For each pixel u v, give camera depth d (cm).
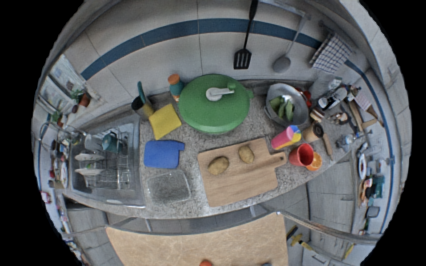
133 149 48.2
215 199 42.5
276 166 48.0
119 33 17.5
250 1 19.3
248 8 22.1
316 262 47.2
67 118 34.2
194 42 33.2
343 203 56.8
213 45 36.3
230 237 44.2
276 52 42.1
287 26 27.8
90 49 14.1
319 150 53.2
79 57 12.2
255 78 59.4
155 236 40.7
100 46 16.5
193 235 43.6
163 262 33.6
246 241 43.3
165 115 53.4
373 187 32.4
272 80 60.7
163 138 51.3
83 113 37.9
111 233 33.8
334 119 62.0
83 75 20.3
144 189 42.7
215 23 27.2
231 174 46.2
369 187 37.7
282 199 123.6
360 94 52.4
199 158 47.7
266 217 48.4
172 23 23.5
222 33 31.7
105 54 20.9
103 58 21.7
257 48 39.9
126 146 48.9
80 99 32.3
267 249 40.8
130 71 34.6
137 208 39.0
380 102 31.3
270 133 54.8
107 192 38.9
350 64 40.1
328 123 60.1
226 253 40.3
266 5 20.2
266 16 24.7
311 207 106.6
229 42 36.0
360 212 33.6
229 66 48.5
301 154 50.0
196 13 22.3
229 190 44.0
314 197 104.1
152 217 38.5
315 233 84.7
